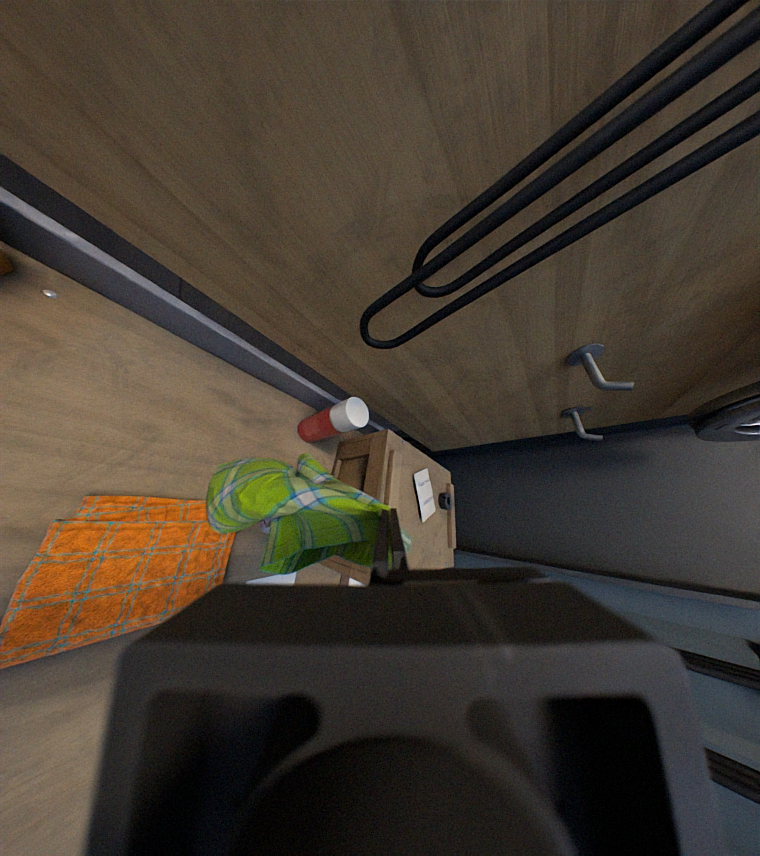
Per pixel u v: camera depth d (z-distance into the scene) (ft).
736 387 1.104
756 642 1.352
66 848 0.580
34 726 0.590
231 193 0.599
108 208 0.652
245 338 2.209
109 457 0.828
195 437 1.074
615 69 0.374
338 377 1.419
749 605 1.119
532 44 0.363
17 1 0.358
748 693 1.302
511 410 1.587
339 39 0.377
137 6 0.359
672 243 0.597
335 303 0.908
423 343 1.070
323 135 0.487
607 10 0.328
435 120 0.453
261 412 1.386
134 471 0.876
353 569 1.163
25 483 0.668
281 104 0.451
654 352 0.960
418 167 0.521
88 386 0.819
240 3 0.352
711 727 1.334
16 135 0.515
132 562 0.791
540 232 0.519
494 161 0.498
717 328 0.816
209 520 0.698
